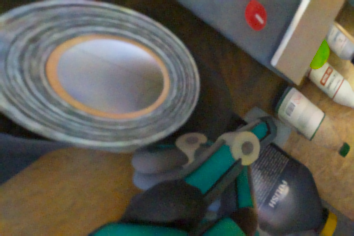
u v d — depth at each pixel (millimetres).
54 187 111
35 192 107
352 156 669
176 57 81
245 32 125
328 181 681
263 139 71
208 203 53
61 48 73
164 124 78
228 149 59
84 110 73
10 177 96
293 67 220
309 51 253
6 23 71
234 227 55
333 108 630
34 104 71
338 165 672
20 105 71
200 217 50
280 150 221
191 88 82
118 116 75
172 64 80
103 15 77
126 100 91
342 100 494
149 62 92
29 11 73
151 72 98
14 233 113
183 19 113
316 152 655
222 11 106
